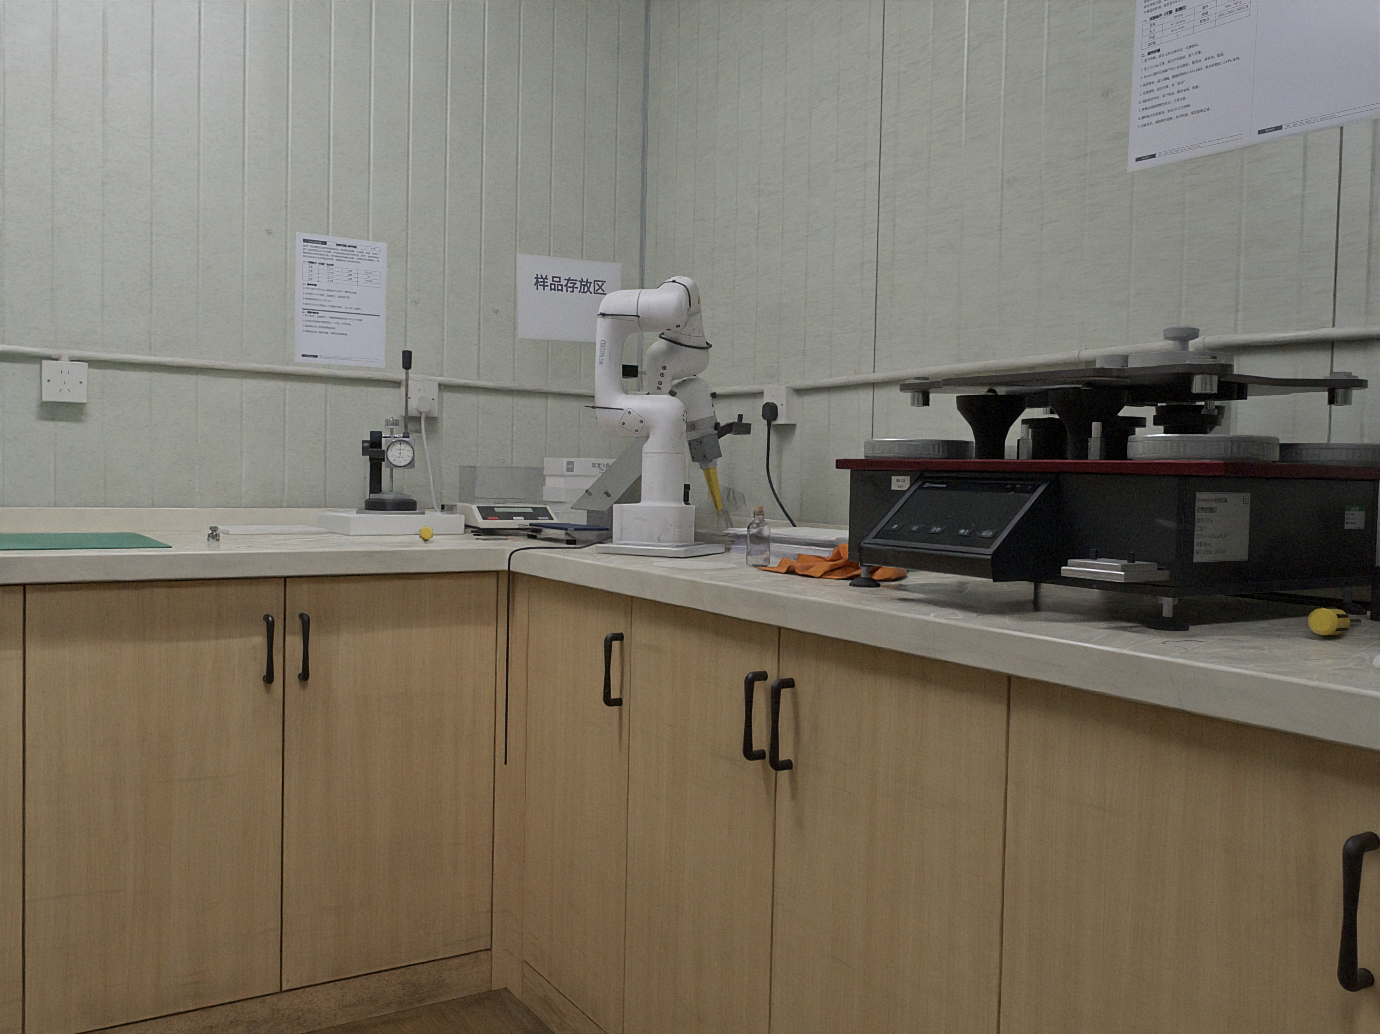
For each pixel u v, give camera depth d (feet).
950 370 7.304
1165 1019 3.608
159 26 8.518
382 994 7.467
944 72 7.439
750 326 9.248
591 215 10.398
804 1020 5.137
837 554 6.305
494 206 9.919
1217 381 4.206
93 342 8.380
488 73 9.842
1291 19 5.505
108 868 6.598
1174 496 4.094
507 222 9.986
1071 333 6.594
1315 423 5.413
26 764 6.364
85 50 8.277
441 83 9.634
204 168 8.717
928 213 7.563
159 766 6.715
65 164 8.241
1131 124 6.252
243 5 8.812
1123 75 6.301
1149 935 3.656
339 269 9.260
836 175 8.351
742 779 5.540
